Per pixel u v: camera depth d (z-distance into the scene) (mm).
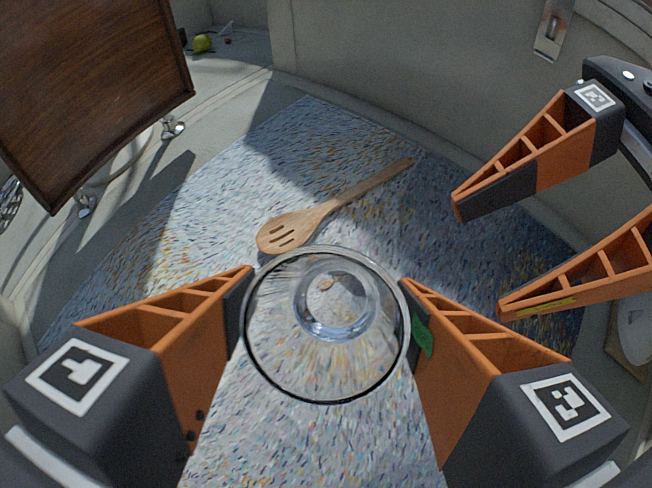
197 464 250
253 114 570
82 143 340
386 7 378
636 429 198
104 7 221
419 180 462
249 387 305
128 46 306
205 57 785
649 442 166
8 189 487
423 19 358
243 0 820
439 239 406
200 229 424
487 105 404
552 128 77
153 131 572
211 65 738
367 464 260
